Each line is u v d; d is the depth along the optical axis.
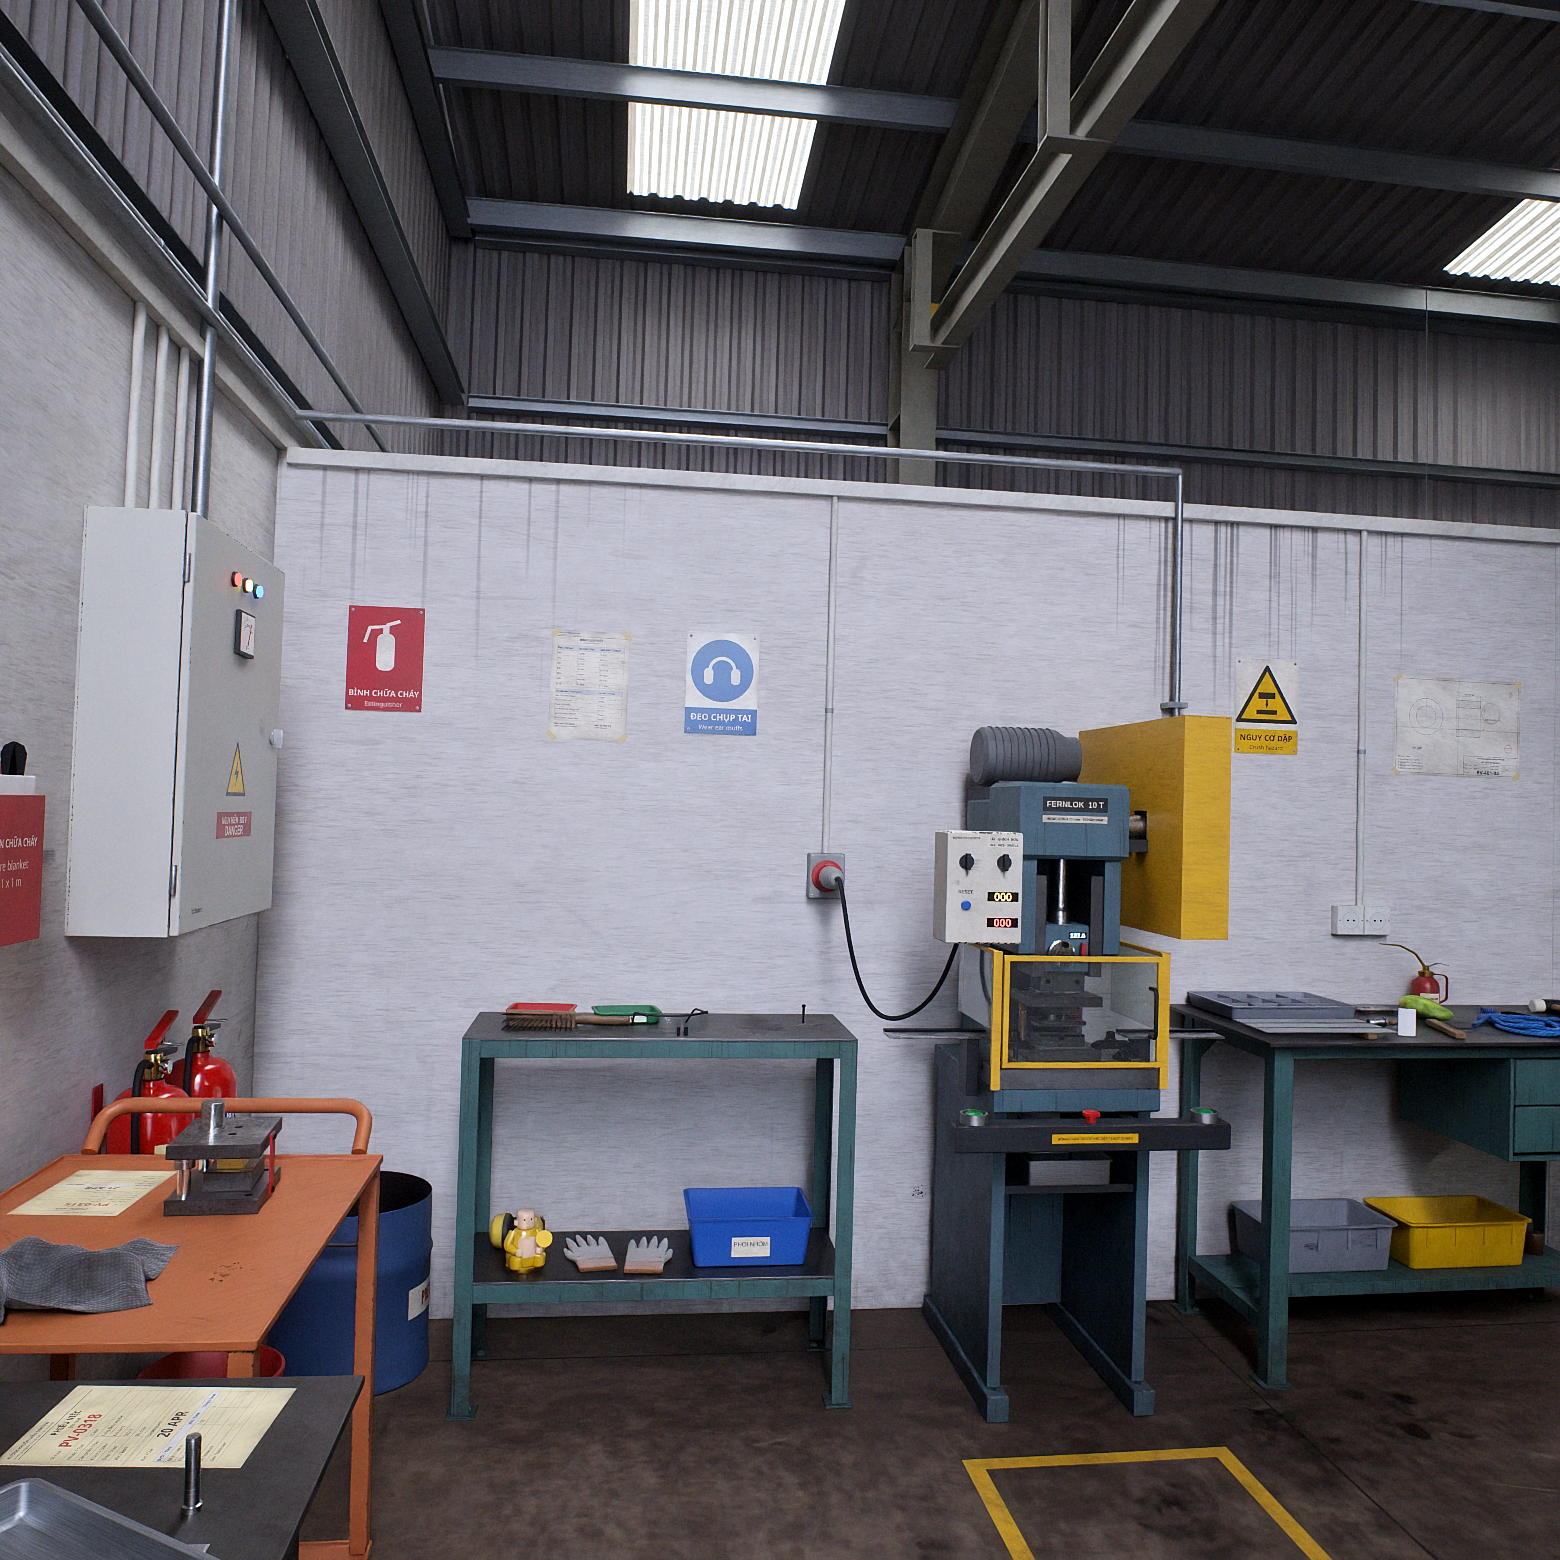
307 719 3.280
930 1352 3.169
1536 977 3.736
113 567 2.130
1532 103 6.075
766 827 3.435
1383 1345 3.267
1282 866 3.635
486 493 3.359
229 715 2.370
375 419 3.270
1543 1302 3.582
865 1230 3.441
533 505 3.375
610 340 7.215
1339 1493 2.532
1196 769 2.827
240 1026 3.123
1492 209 6.952
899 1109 3.463
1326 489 7.783
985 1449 2.686
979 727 3.524
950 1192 3.208
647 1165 3.366
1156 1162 3.558
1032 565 3.559
